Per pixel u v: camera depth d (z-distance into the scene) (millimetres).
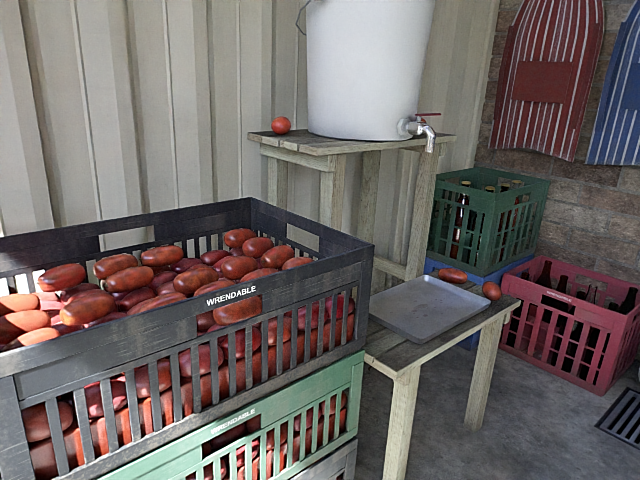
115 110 1024
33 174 954
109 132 1033
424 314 1154
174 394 654
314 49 1083
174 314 613
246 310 744
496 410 1441
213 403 708
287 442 859
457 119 1926
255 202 1108
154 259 928
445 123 1851
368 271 863
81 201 1048
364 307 887
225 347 724
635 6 1486
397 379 986
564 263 1808
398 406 1032
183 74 1107
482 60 1889
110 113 1022
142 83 1064
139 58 1044
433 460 1243
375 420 1375
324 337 863
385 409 1422
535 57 1727
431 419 1390
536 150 1852
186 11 1066
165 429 659
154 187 1153
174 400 657
